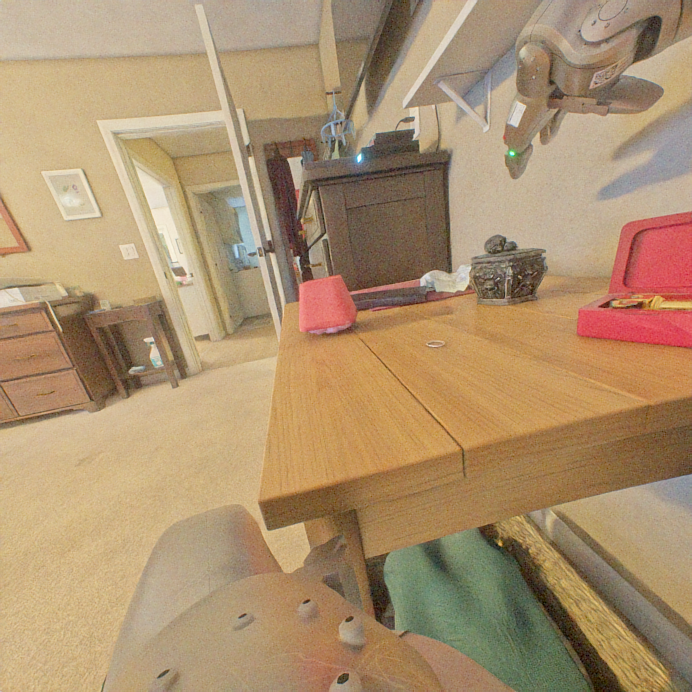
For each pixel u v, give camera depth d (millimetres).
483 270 445
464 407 199
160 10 1779
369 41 995
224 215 4973
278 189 2358
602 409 173
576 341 272
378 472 156
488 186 762
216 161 3738
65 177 2184
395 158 860
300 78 2237
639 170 456
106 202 2272
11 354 2050
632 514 579
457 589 545
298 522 157
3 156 2119
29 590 938
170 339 2568
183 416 1923
